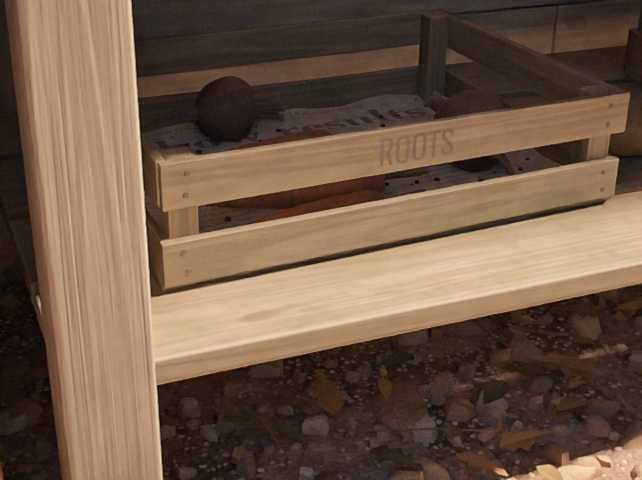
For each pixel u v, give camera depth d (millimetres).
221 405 981
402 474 893
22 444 932
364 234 806
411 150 793
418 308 746
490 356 1079
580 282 798
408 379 1038
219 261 757
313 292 760
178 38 985
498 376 1051
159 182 716
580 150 893
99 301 640
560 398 998
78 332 643
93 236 621
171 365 683
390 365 1033
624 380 1048
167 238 740
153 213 851
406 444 949
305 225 778
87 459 685
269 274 783
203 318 724
